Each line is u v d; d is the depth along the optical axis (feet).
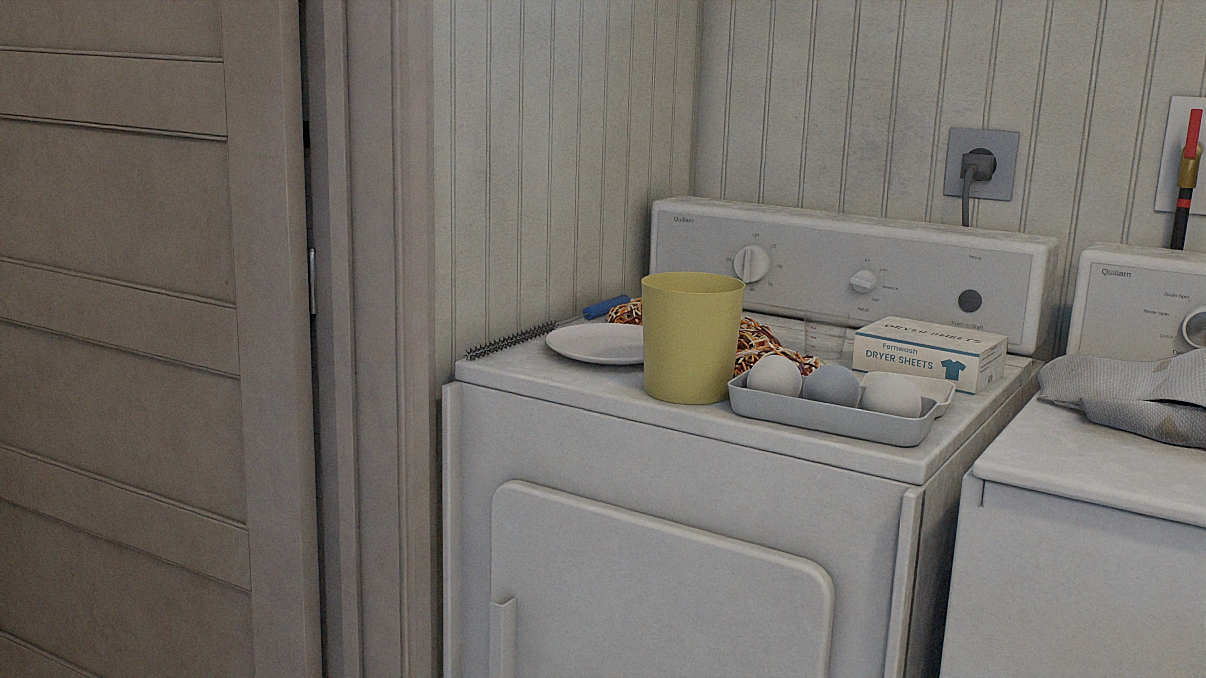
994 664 4.262
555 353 5.593
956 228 6.079
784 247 6.368
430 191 5.153
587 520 5.057
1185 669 3.904
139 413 6.094
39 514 6.787
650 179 6.934
